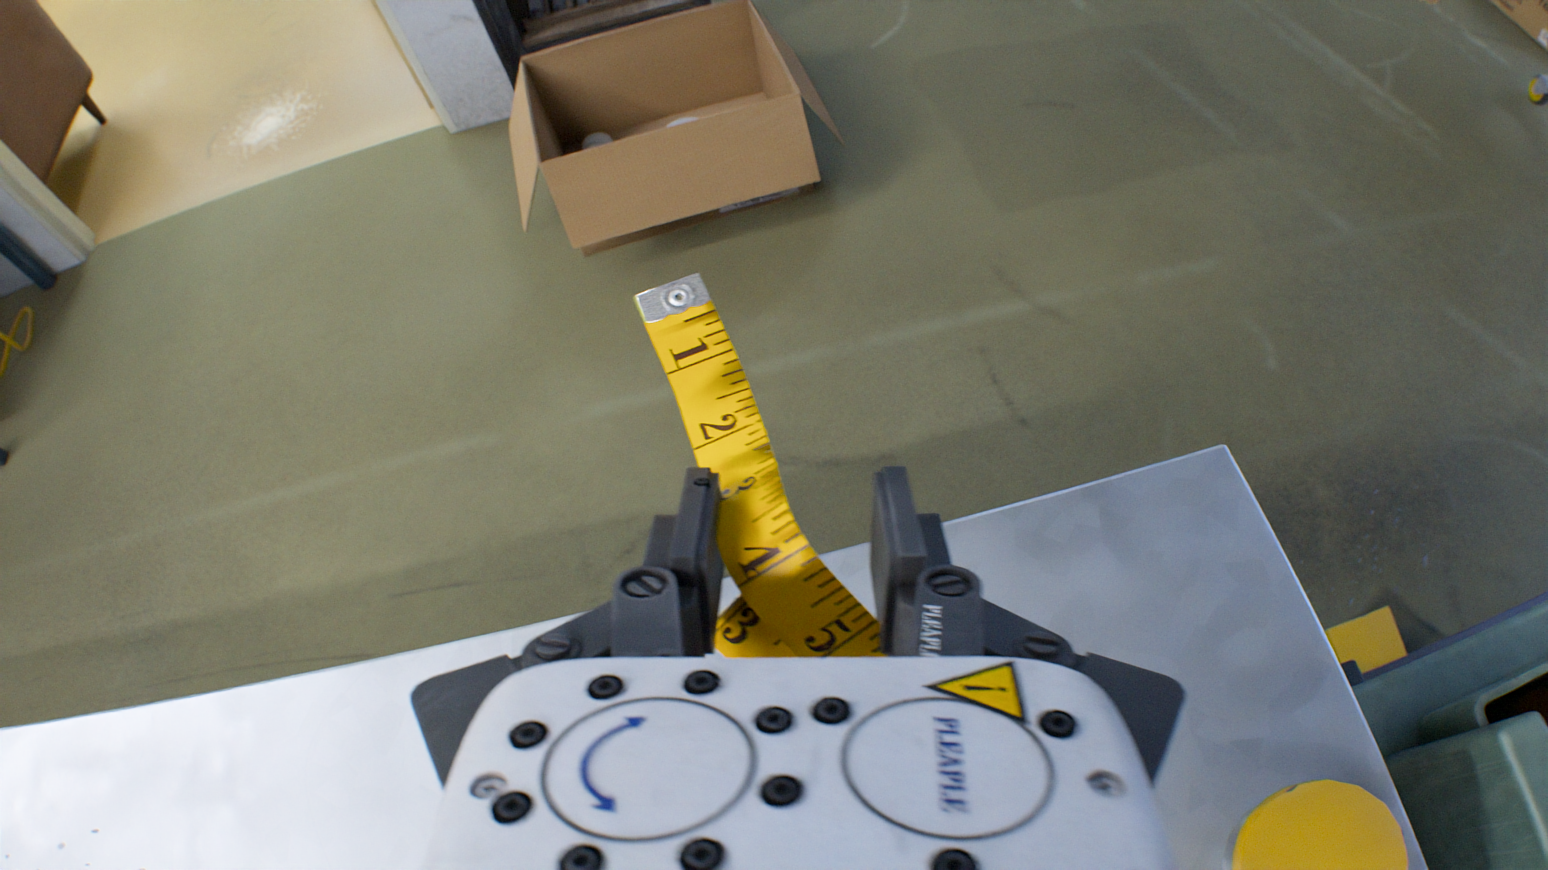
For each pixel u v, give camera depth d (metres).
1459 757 0.350
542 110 1.708
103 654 1.351
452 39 1.737
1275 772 0.339
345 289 1.730
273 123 2.101
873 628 0.192
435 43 1.734
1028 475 1.339
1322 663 0.360
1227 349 1.412
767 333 1.537
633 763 0.114
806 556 0.186
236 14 2.498
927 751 0.116
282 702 0.408
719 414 0.230
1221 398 1.366
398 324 1.658
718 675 0.134
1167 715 0.141
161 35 2.534
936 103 1.804
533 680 0.133
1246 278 1.482
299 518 1.453
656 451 1.440
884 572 0.180
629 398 1.500
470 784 0.112
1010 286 1.530
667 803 0.107
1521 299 1.388
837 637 0.192
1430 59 1.754
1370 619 1.012
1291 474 1.281
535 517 1.402
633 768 0.113
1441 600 1.140
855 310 1.541
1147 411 1.371
